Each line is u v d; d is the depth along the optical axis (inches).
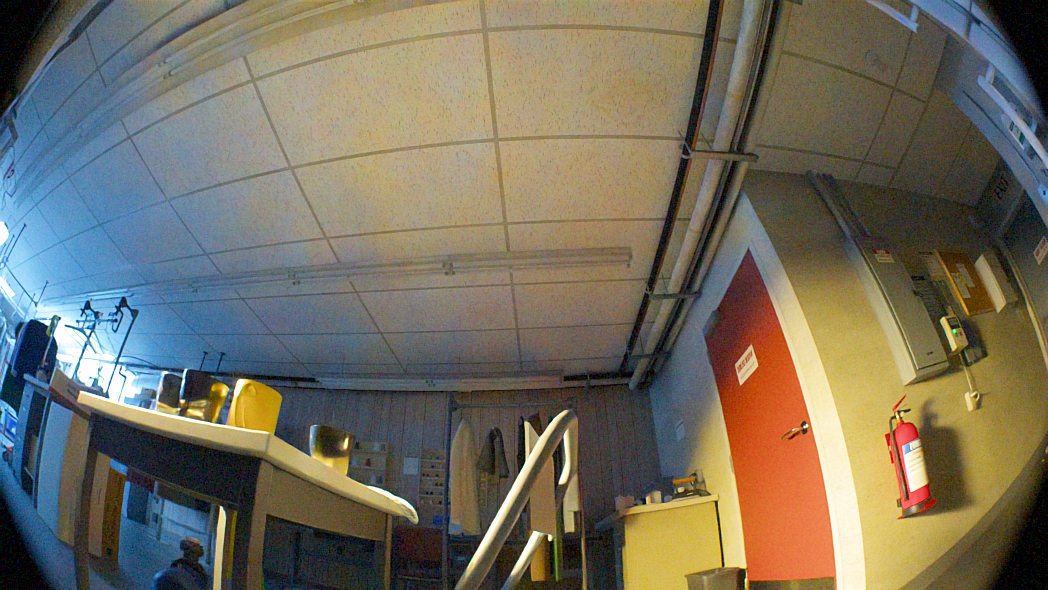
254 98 65.12
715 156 71.11
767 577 60.41
